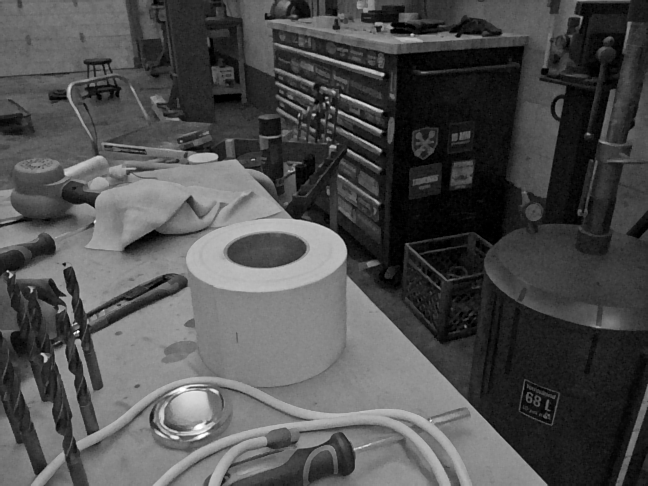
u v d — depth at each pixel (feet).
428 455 1.315
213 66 20.906
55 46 26.871
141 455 1.408
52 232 2.676
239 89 19.991
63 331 1.287
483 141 7.285
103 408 1.565
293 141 6.286
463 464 1.304
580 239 3.333
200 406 1.519
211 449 1.395
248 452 1.413
